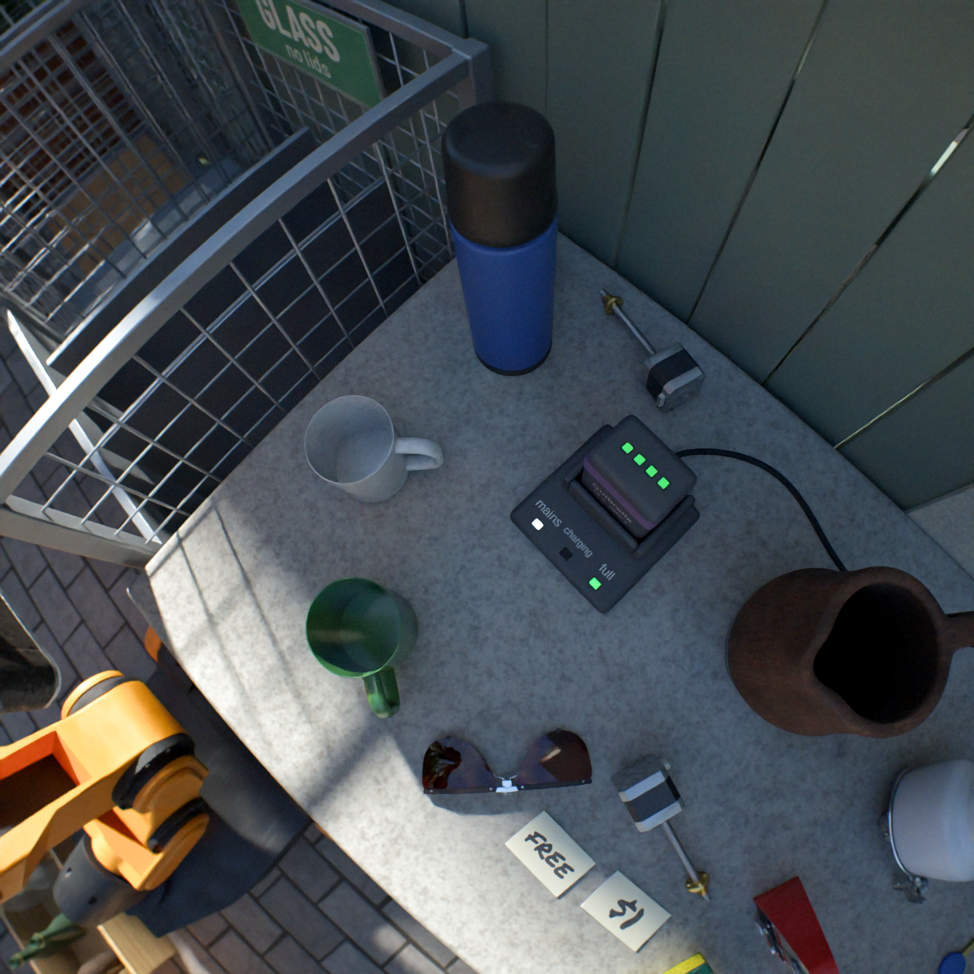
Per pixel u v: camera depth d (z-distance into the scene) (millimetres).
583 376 559
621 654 491
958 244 296
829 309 426
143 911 943
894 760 455
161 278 748
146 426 687
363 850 451
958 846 347
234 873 988
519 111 319
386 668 440
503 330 473
